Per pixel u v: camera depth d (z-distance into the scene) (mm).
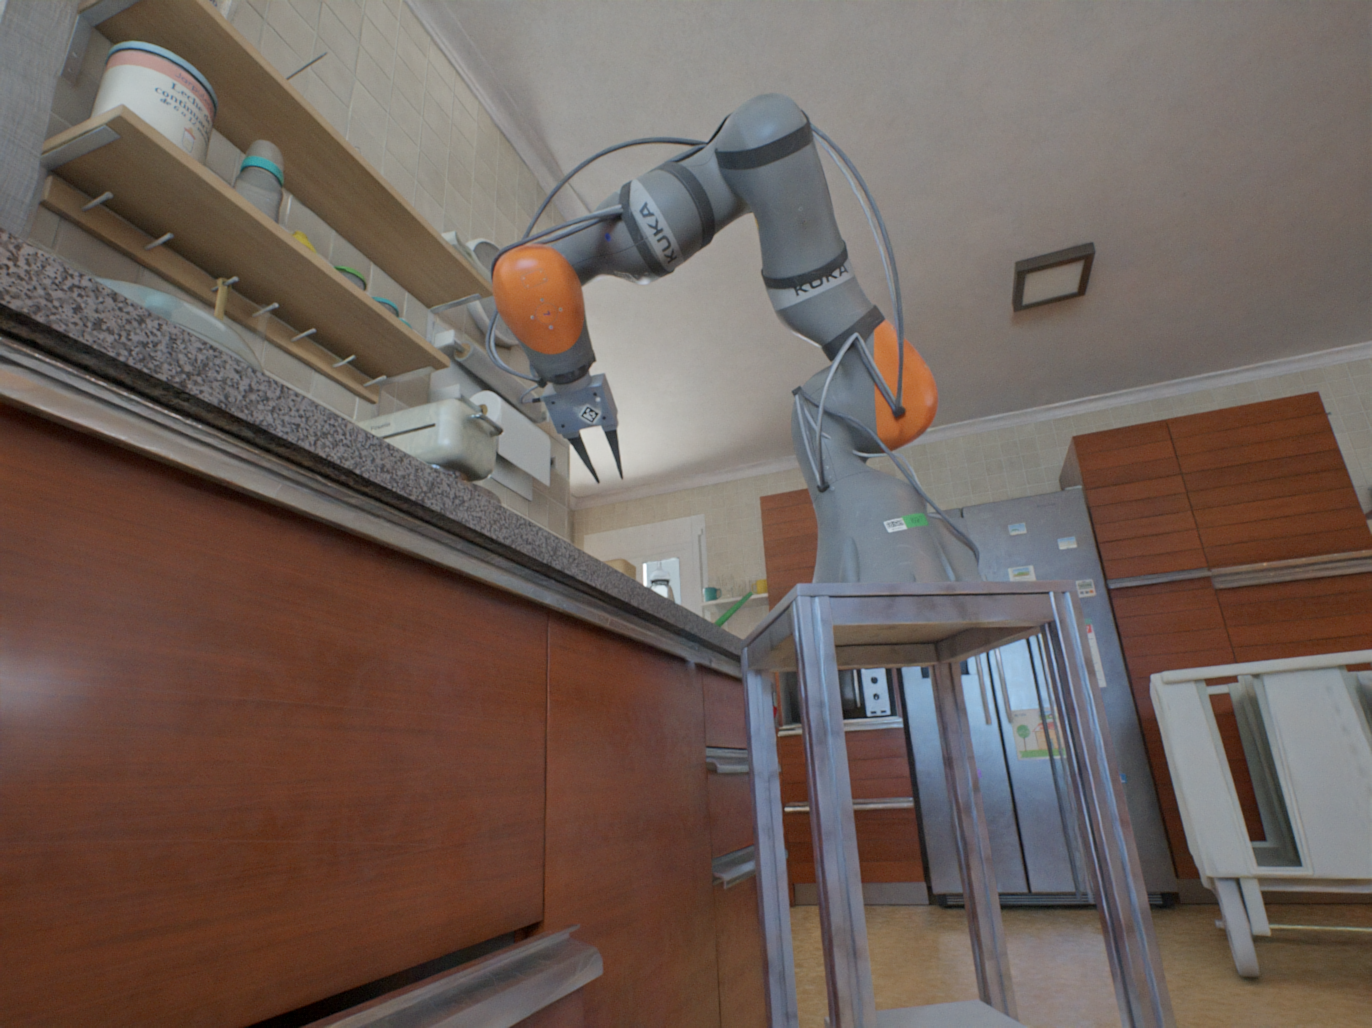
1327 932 2287
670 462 4502
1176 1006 1696
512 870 660
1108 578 3205
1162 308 3235
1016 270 2876
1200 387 3851
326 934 467
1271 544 3031
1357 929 1806
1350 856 1776
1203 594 3063
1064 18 1946
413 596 592
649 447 4285
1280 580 2966
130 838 368
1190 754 1985
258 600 458
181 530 418
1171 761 2094
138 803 374
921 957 2268
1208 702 2006
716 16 1889
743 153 969
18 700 333
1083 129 2292
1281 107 2254
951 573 1049
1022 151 2361
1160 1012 776
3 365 332
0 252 337
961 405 4000
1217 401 3815
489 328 1124
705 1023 1020
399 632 571
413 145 1696
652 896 924
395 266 1511
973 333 3340
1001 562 3240
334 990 466
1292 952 2087
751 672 1175
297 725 470
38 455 356
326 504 497
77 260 953
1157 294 3134
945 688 1216
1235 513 3108
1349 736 1825
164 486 412
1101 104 2208
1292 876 1818
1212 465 3192
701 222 1037
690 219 1019
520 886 667
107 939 352
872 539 1023
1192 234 2784
